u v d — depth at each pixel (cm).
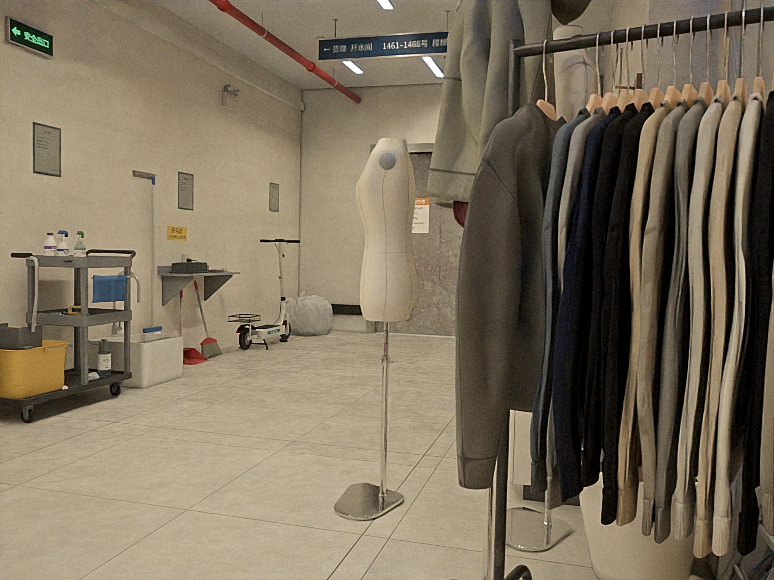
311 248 833.6
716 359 97.6
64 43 450.3
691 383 100.0
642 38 125.3
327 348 680.9
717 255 97.2
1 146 404.4
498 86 150.8
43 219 438.1
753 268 96.7
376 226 250.1
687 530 101.6
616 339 105.5
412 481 291.0
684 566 194.5
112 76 497.2
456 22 166.5
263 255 745.9
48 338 445.9
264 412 407.9
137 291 493.0
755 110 102.4
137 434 353.8
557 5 169.0
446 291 798.9
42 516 244.4
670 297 102.5
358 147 811.8
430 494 275.8
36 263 376.8
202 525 239.8
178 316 590.7
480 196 114.6
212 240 641.0
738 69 199.9
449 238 795.3
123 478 286.4
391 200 246.7
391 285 246.2
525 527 240.7
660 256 105.2
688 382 100.9
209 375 522.1
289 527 239.8
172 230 576.9
